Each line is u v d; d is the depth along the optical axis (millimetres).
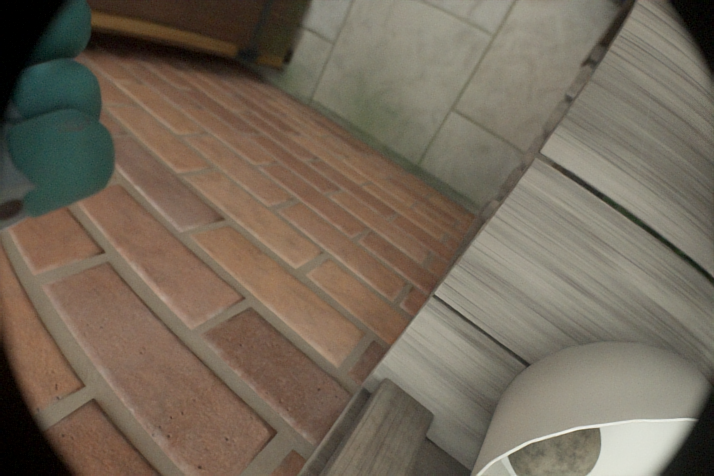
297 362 289
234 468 197
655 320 162
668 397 116
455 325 213
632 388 129
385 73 1027
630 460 180
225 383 244
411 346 231
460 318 211
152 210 359
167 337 248
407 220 702
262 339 292
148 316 254
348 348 331
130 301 256
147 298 269
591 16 761
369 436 199
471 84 933
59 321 213
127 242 303
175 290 288
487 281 197
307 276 397
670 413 106
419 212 787
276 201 505
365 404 244
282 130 802
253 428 224
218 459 196
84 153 65
